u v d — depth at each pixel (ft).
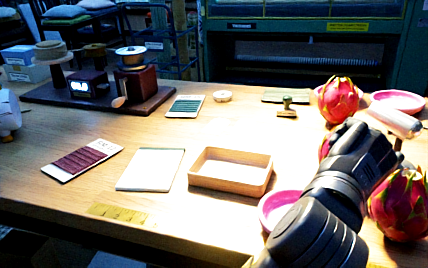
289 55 14.761
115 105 3.019
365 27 8.700
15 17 15.051
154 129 2.856
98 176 2.294
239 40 17.589
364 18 8.642
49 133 2.887
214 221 1.858
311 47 15.646
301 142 2.539
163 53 10.105
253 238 1.737
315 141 2.543
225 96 3.271
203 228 1.815
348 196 1.124
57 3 13.475
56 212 2.032
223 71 11.637
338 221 1.037
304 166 2.272
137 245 2.248
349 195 1.128
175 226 1.839
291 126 2.777
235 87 3.617
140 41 18.473
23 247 4.298
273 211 1.862
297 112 3.000
